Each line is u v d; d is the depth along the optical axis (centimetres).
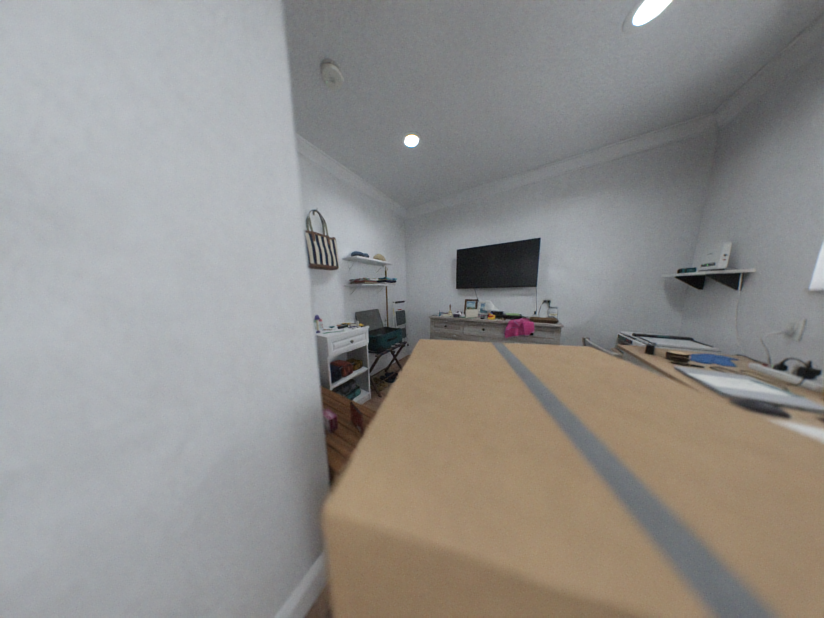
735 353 121.1
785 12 87.1
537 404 47.2
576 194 188.5
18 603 27.4
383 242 260.6
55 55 27.4
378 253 252.7
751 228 117.1
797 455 31.8
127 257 33.3
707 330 139.7
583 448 33.9
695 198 150.6
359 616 26.6
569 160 183.2
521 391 53.3
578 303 198.8
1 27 24.5
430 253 286.3
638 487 27.2
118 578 34.4
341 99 121.7
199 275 41.0
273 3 49.6
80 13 28.7
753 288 114.1
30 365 27.1
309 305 63.0
